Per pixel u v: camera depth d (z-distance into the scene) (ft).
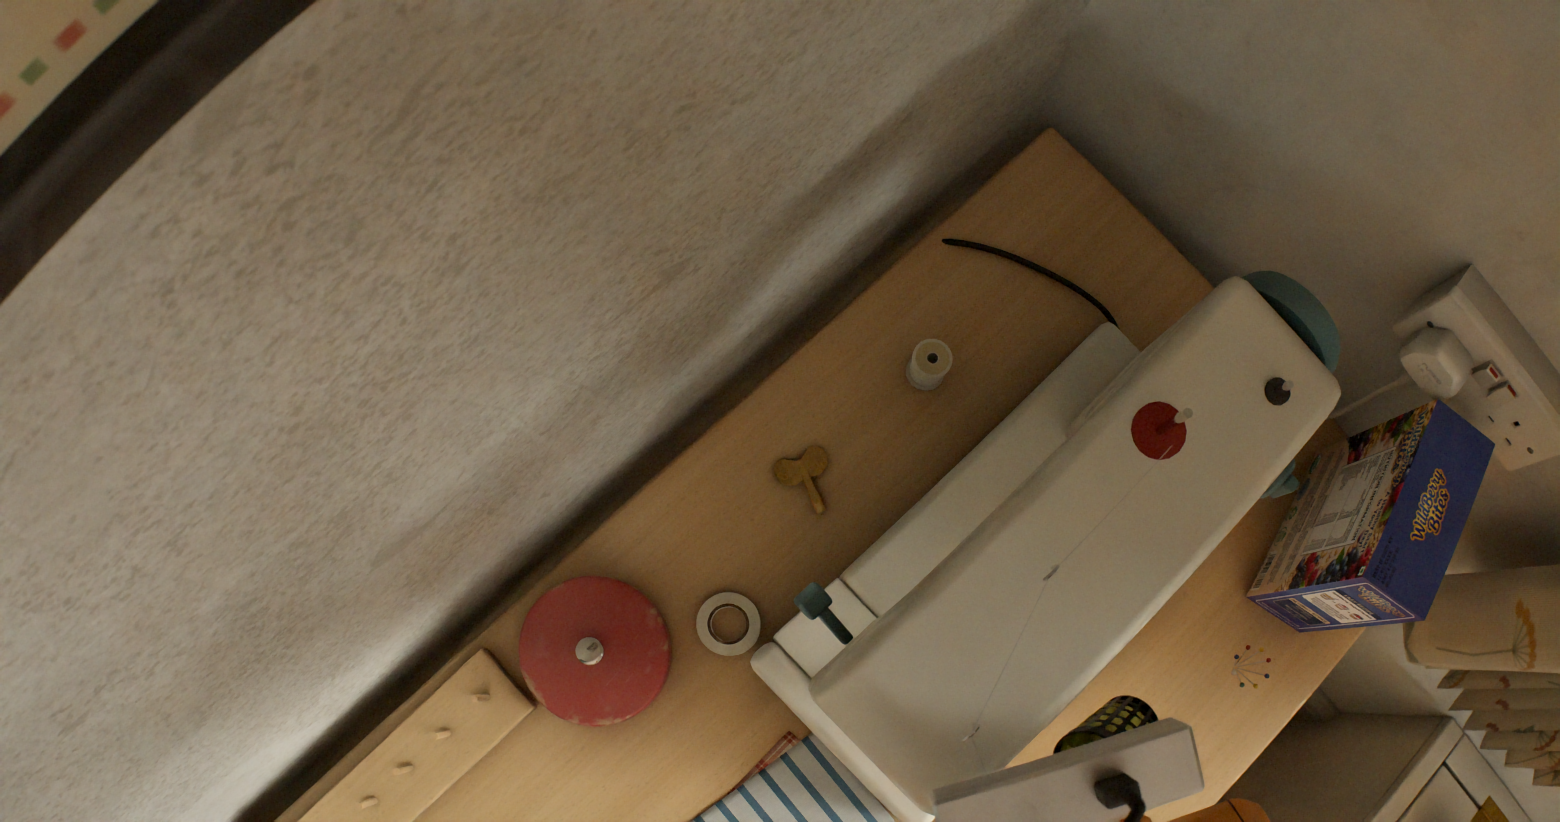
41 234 0.649
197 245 0.916
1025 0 2.227
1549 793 3.231
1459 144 1.905
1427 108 1.918
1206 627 2.756
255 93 0.826
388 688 2.864
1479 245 2.047
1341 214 2.404
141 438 1.069
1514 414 2.135
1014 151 3.464
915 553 2.540
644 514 2.810
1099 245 2.971
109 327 0.892
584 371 2.068
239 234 0.957
